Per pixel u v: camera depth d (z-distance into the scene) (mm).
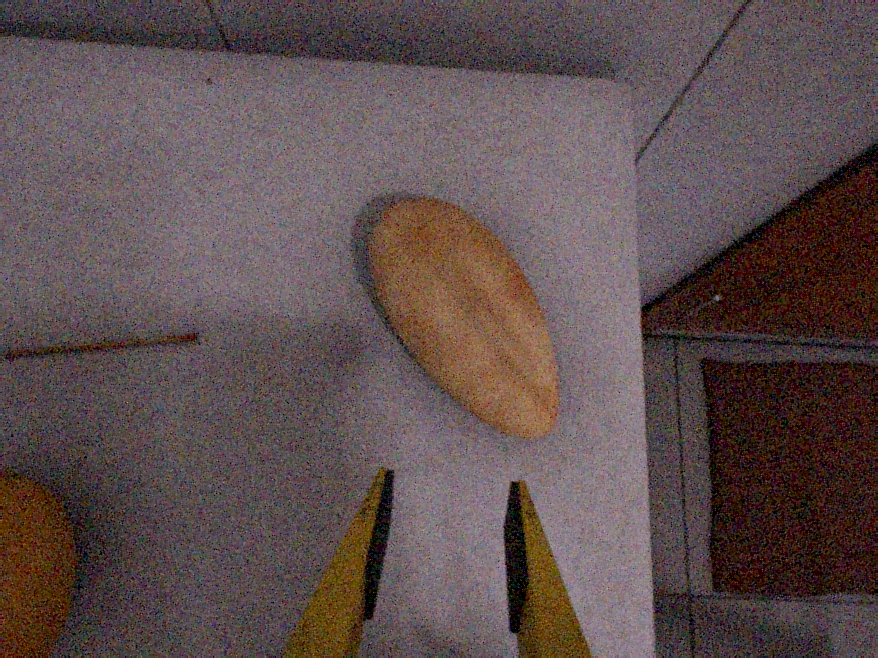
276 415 291
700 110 413
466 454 291
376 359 301
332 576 118
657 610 977
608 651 273
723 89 390
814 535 1016
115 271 305
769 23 332
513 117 340
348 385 297
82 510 276
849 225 590
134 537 274
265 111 333
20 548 231
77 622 264
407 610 272
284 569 274
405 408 295
